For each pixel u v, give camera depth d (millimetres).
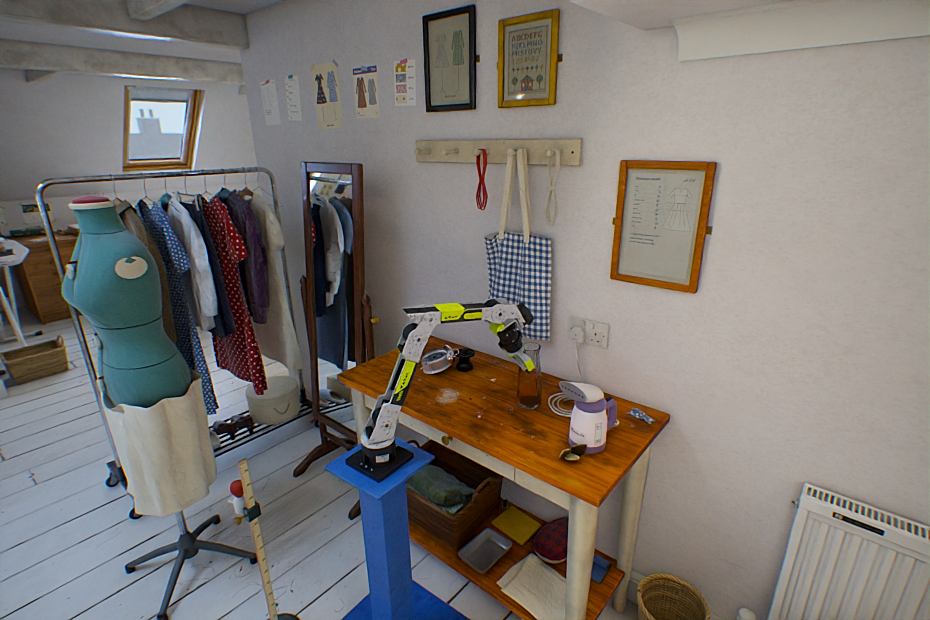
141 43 3148
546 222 1584
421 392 1685
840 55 1066
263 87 2532
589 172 1509
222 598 1865
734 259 1310
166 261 2179
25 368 3541
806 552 1306
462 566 1747
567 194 1577
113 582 1939
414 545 2096
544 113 1553
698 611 1572
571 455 1315
